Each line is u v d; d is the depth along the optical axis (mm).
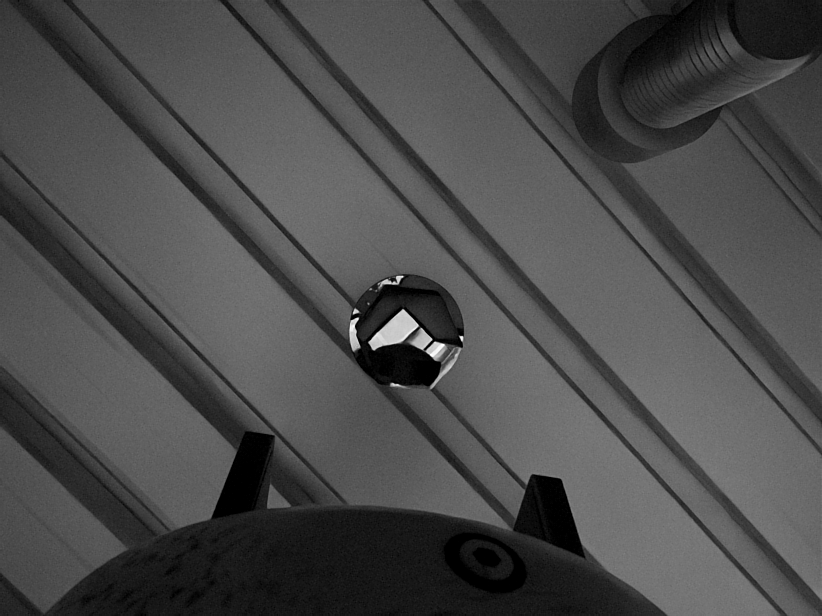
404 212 170
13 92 163
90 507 172
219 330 170
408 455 175
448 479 176
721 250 176
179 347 181
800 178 182
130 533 175
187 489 172
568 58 170
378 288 133
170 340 181
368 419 174
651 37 138
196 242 168
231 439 173
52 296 167
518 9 168
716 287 179
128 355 169
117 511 178
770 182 175
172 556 59
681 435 179
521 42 169
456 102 169
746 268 177
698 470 181
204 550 58
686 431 179
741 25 106
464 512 177
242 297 169
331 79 178
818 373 180
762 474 181
